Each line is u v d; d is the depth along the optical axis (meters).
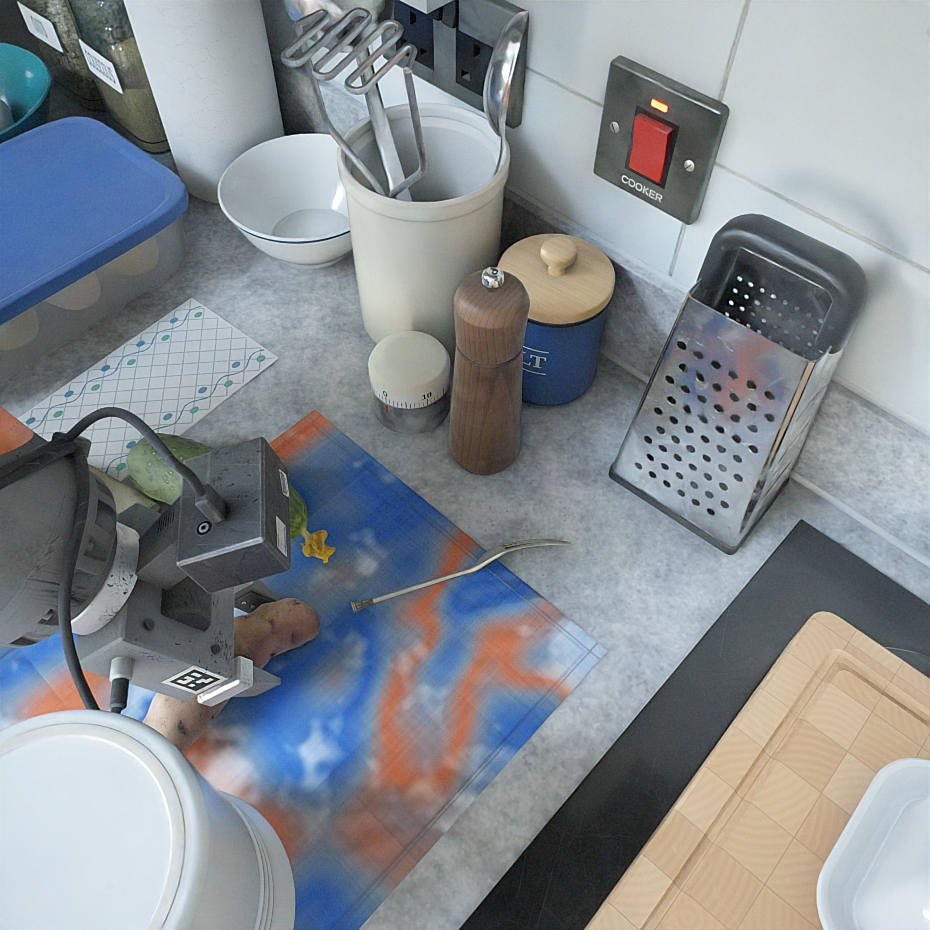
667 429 0.560
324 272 0.759
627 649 0.554
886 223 0.476
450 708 0.529
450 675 0.541
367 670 0.543
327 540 0.598
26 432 0.390
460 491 0.624
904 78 0.423
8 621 0.379
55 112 0.897
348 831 0.487
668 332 0.638
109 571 0.422
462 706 0.530
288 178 0.788
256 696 0.532
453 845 0.484
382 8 0.570
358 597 0.572
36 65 0.823
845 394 0.558
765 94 0.480
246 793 0.498
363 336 0.714
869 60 0.429
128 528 0.450
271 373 0.689
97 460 0.636
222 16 0.676
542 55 0.577
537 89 0.598
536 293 0.594
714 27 0.477
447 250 0.602
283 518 0.422
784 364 0.466
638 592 0.578
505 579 0.581
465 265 0.621
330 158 0.782
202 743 0.515
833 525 0.611
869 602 0.571
